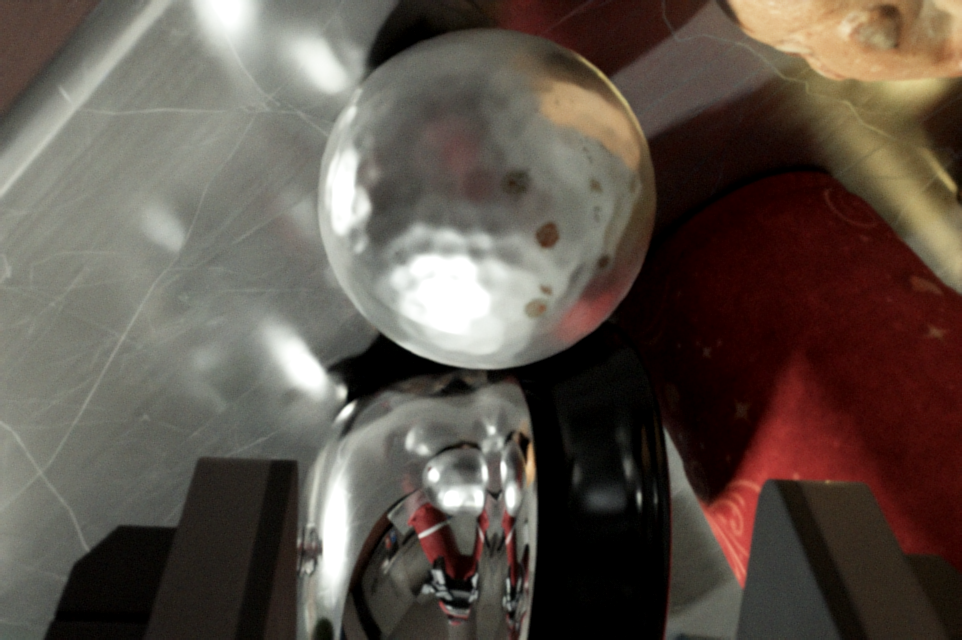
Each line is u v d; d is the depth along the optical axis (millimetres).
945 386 228
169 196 196
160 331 217
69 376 215
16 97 177
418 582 214
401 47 194
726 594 430
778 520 104
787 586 101
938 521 216
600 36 211
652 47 218
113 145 184
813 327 238
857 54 193
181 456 245
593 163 174
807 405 232
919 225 303
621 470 217
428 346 183
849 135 263
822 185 261
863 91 254
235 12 177
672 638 438
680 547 383
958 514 215
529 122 171
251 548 93
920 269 251
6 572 247
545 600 217
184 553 92
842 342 235
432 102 173
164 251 204
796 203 253
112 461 237
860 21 187
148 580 96
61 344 209
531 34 204
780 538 103
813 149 261
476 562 214
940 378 229
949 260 322
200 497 98
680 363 253
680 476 347
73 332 208
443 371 240
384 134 174
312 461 244
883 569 96
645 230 183
